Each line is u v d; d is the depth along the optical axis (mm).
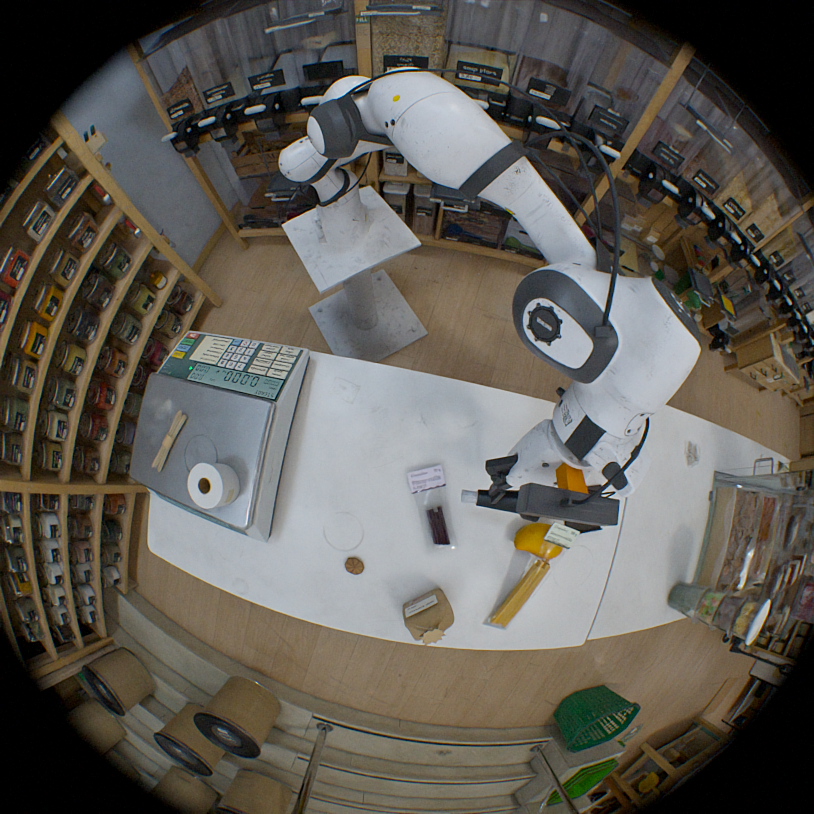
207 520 548
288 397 553
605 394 243
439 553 594
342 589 575
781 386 1262
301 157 505
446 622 476
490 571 589
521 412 646
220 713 686
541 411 647
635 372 209
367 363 653
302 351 600
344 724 1019
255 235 1482
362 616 565
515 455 383
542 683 1238
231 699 821
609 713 838
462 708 1208
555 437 327
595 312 215
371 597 574
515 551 597
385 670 1254
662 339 181
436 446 629
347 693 1215
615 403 237
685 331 167
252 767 654
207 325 1529
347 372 649
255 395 526
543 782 654
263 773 639
